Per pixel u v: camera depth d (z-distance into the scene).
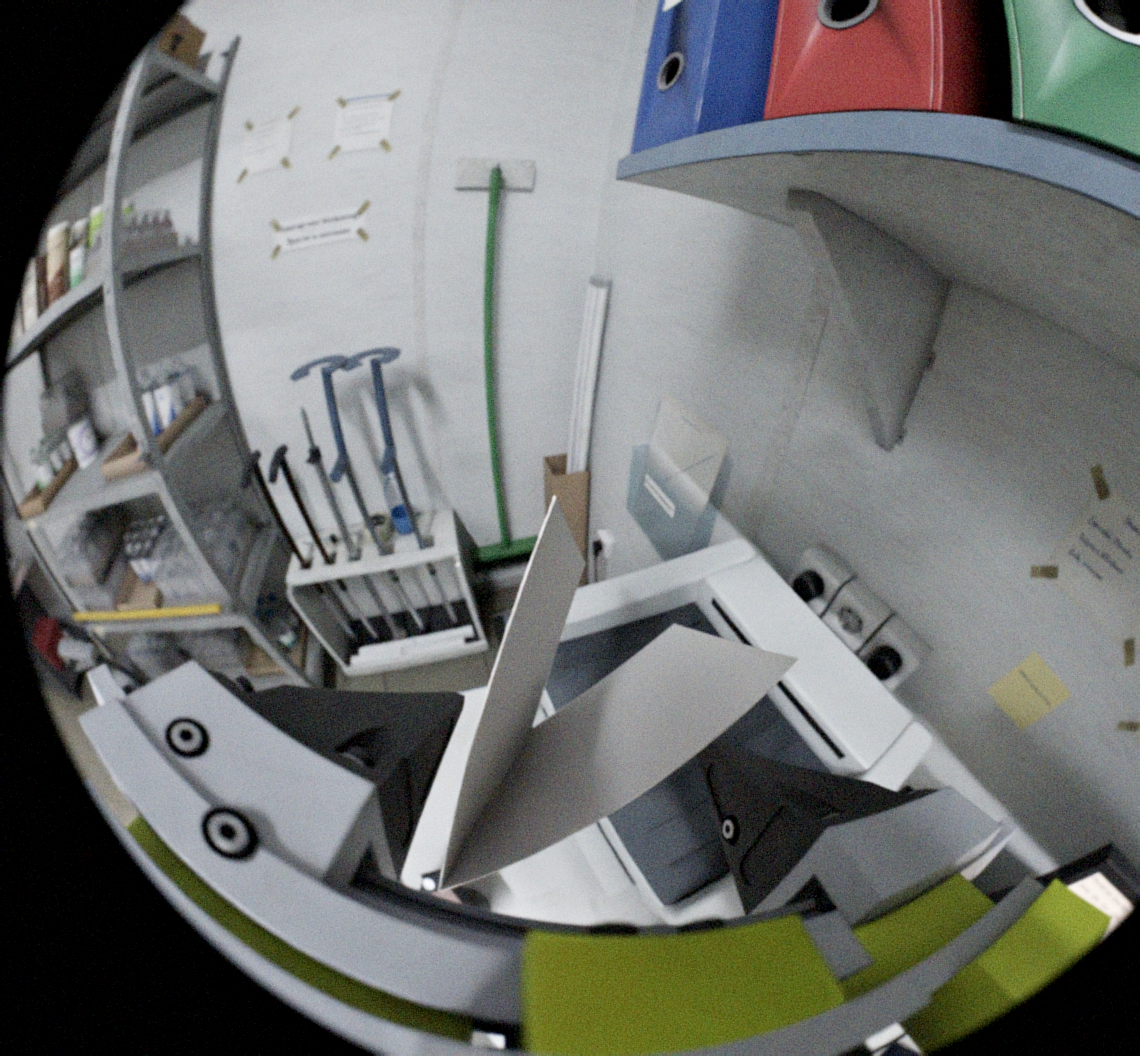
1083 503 0.177
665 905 0.144
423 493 1.058
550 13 0.464
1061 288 0.096
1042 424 0.210
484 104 0.575
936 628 0.318
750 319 0.514
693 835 0.203
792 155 0.104
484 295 0.824
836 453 0.427
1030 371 0.212
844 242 0.174
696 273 0.599
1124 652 0.116
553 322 1.003
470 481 1.127
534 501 1.298
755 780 0.068
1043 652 0.200
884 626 0.348
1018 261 0.104
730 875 0.166
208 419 0.466
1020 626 0.228
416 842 0.223
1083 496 0.177
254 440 0.663
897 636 0.335
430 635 1.120
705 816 0.220
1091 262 0.054
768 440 0.527
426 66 0.436
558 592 0.154
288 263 0.532
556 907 0.200
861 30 0.054
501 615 1.320
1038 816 0.131
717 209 0.519
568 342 1.058
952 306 0.267
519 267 0.871
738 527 0.614
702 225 0.558
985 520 0.269
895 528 0.365
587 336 0.959
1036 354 0.204
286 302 0.576
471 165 0.649
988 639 0.260
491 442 1.045
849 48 0.061
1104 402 0.151
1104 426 0.154
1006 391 0.237
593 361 0.974
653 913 0.208
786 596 0.409
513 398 1.064
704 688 0.109
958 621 0.294
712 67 0.119
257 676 0.652
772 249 0.448
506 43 0.484
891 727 0.261
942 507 0.312
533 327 0.982
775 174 0.136
